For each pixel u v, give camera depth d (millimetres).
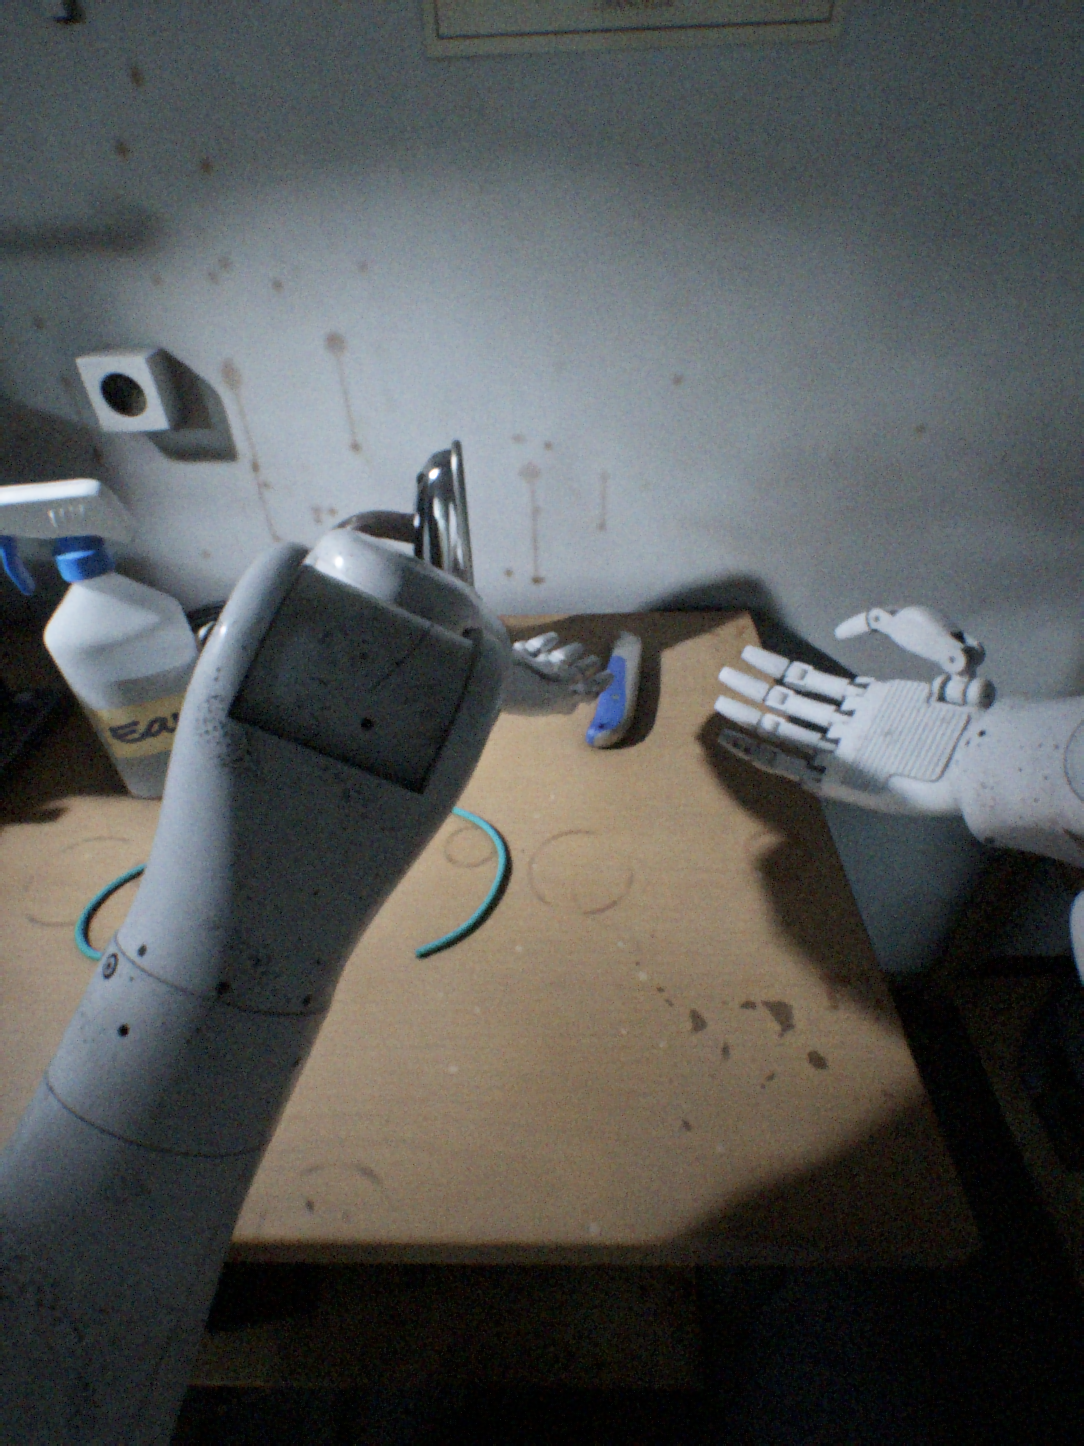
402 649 259
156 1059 229
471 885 552
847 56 545
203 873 237
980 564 811
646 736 672
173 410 696
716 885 545
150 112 572
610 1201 392
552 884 550
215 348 680
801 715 481
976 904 1158
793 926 516
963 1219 381
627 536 796
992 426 716
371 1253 394
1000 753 335
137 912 247
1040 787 314
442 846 581
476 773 642
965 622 860
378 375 693
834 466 743
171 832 242
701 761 645
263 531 798
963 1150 1172
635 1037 460
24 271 642
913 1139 411
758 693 495
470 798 620
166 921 239
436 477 608
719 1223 383
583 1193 396
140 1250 226
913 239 618
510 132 576
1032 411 706
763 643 883
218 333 672
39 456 748
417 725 256
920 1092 429
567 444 733
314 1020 259
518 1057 453
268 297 653
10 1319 215
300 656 244
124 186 602
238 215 614
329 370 691
